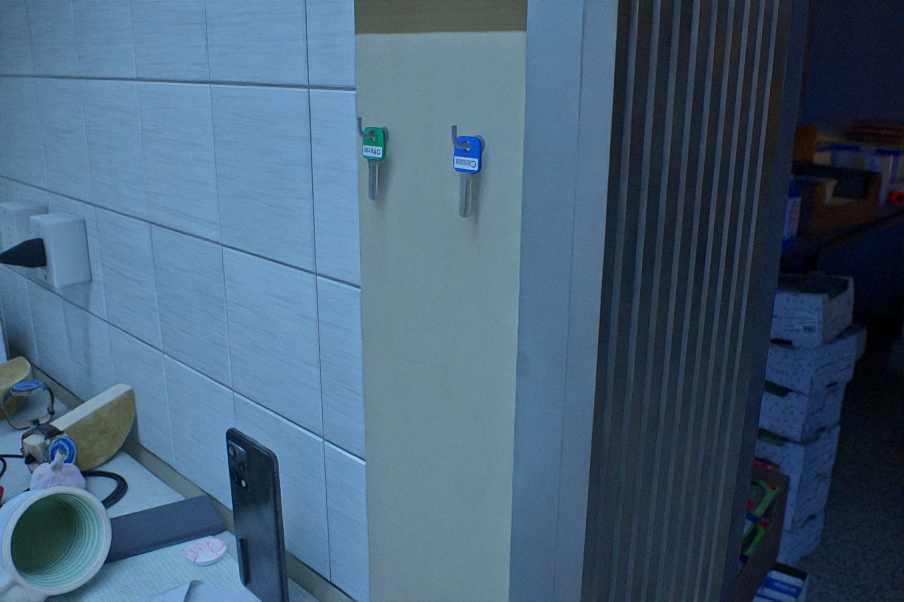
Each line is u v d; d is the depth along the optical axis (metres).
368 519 0.678
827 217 2.773
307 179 0.640
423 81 0.528
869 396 3.272
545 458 0.512
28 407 1.111
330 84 0.596
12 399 1.066
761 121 0.565
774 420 2.075
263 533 0.682
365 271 0.612
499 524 0.564
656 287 0.506
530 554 0.540
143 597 0.721
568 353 0.481
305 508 0.749
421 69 0.527
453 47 0.503
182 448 0.917
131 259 0.910
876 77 4.075
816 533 2.203
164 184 0.815
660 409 0.549
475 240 0.524
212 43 0.698
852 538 2.289
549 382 0.496
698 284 0.545
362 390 0.647
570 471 0.500
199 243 0.788
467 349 0.551
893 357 3.489
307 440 0.721
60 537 0.767
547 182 0.466
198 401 0.862
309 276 0.666
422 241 0.560
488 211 0.511
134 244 0.896
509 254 0.506
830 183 2.829
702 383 0.583
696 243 0.531
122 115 0.853
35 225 0.984
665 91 0.463
